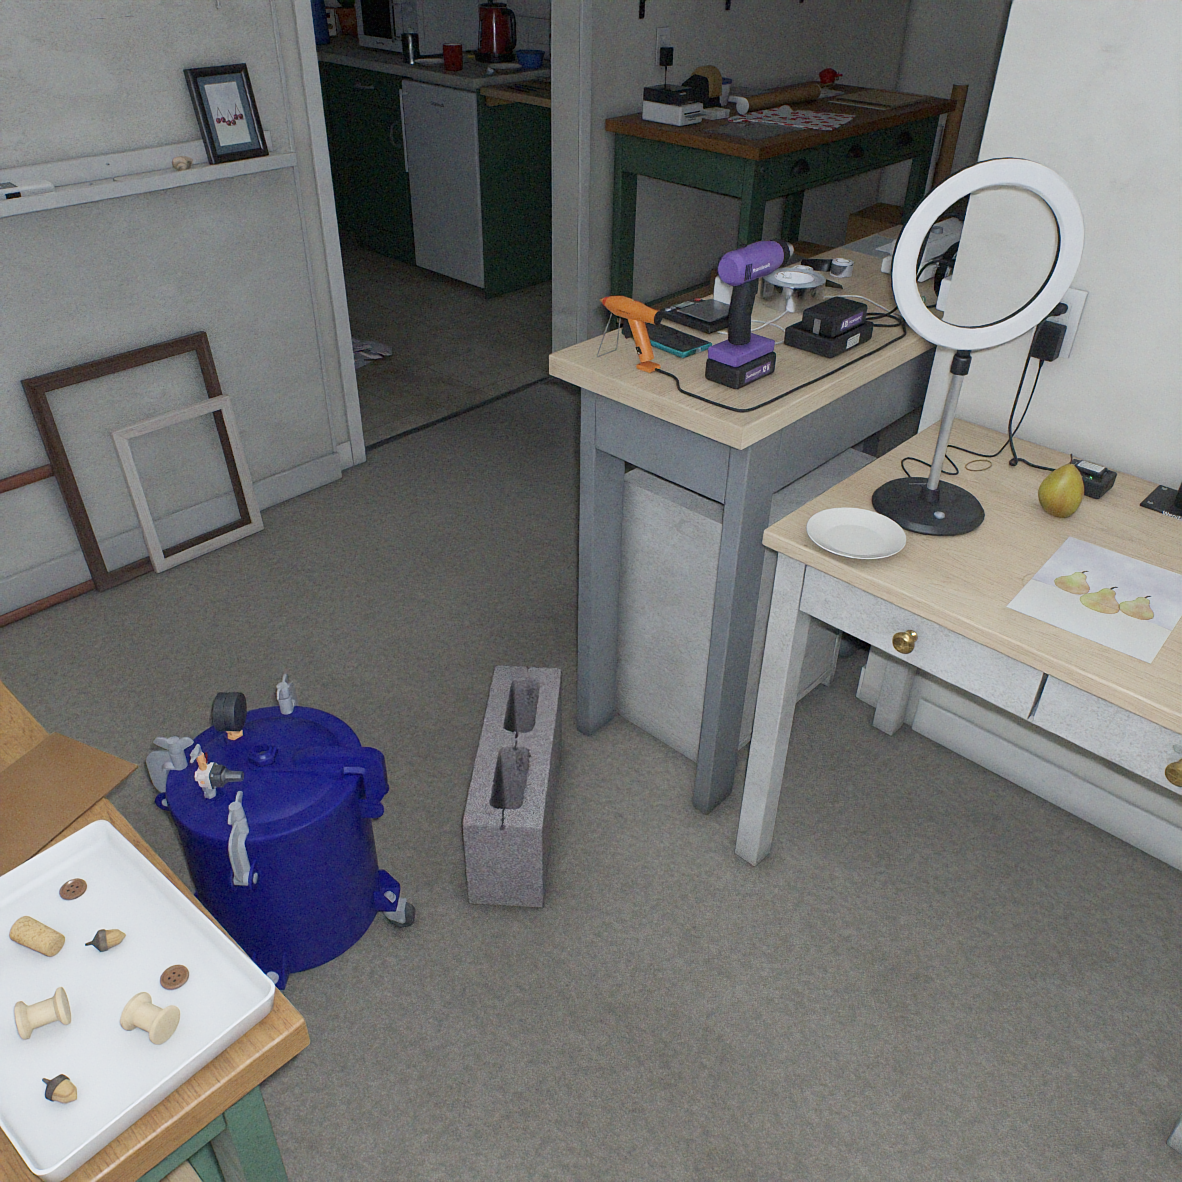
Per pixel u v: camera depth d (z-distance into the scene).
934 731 2.252
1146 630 1.367
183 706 2.327
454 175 4.470
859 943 1.827
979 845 2.019
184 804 1.561
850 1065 1.637
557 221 3.672
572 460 3.354
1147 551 1.533
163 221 2.511
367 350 4.079
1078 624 1.376
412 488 3.184
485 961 1.786
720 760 2.012
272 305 2.821
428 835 2.021
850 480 1.706
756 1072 1.625
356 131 4.829
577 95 3.377
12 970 0.914
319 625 2.589
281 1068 1.620
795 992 1.744
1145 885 1.943
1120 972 1.785
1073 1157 1.522
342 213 5.165
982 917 1.877
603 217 3.691
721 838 2.025
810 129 3.390
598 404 1.799
